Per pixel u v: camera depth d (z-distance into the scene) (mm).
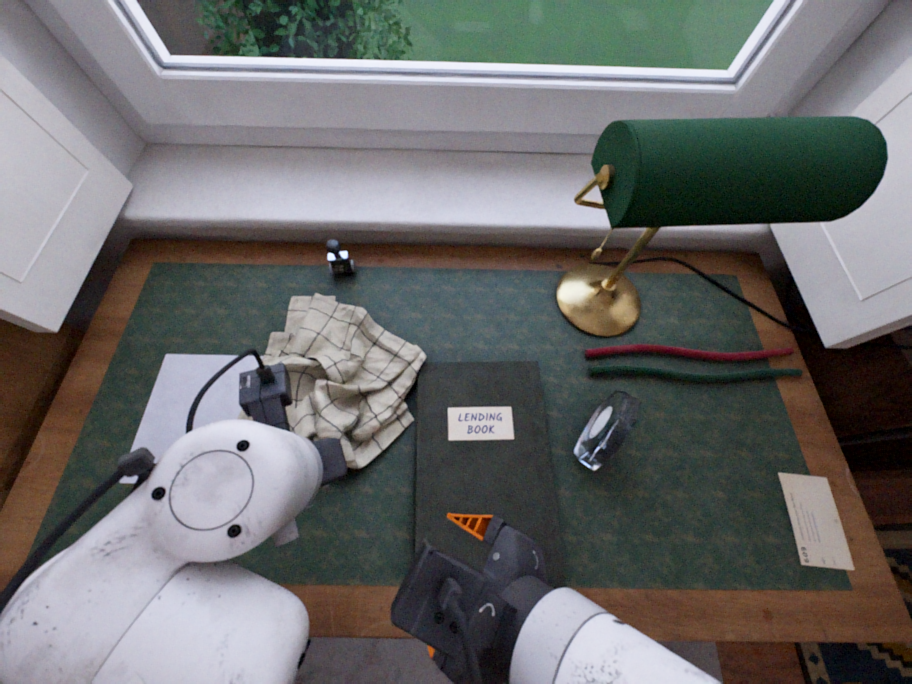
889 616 466
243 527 177
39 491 511
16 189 468
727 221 353
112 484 171
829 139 319
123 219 635
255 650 167
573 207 655
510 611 214
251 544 181
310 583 470
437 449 518
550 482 502
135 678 149
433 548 199
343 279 665
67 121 529
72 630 150
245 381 333
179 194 652
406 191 664
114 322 622
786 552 494
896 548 1156
